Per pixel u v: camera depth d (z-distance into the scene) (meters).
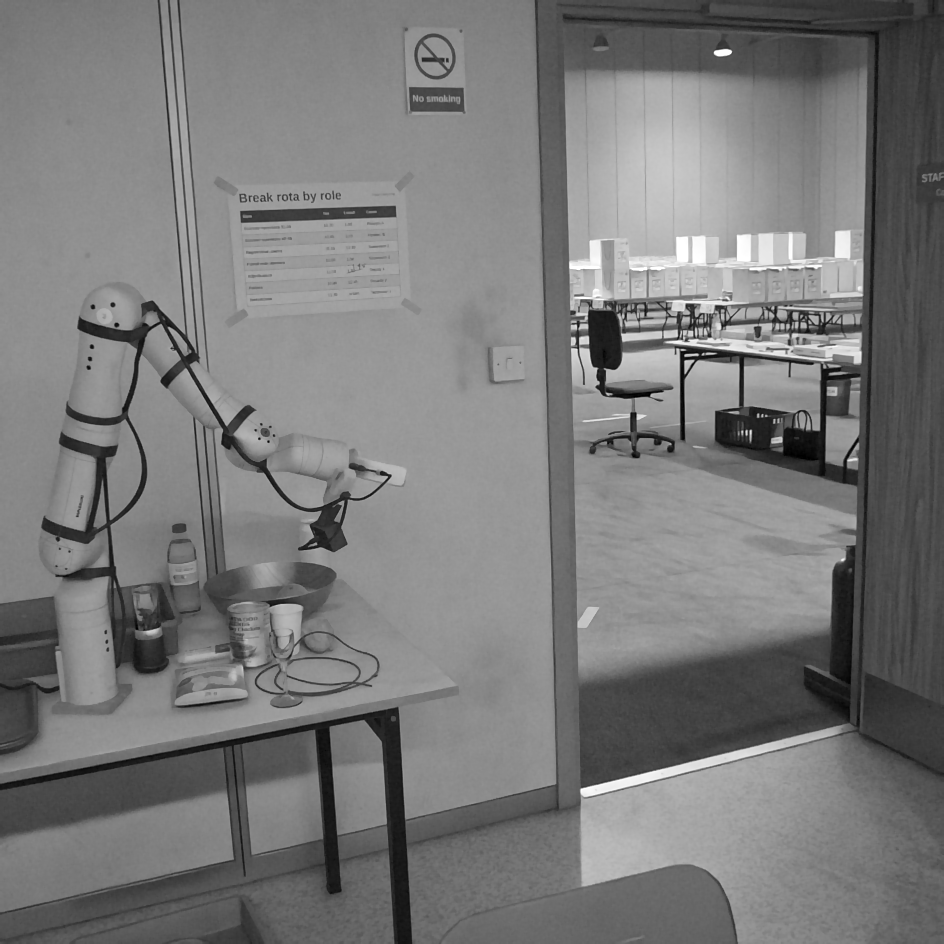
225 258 2.509
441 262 2.702
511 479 2.871
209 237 2.489
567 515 2.930
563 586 2.961
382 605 2.795
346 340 2.646
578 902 1.314
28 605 2.383
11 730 1.865
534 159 2.747
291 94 2.502
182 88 2.410
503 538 2.891
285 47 2.480
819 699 3.731
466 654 2.907
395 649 2.218
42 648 2.139
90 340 1.799
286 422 2.625
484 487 2.846
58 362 2.414
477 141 2.685
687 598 4.845
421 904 2.659
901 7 3.058
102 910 2.653
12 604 2.371
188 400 1.853
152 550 2.558
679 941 1.351
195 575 2.466
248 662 2.138
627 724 3.608
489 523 2.868
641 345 16.522
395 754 2.100
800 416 9.529
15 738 1.795
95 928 2.611
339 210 2.581
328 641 2.201
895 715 3.298
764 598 4.798
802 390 11.103
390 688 2.021
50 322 2.394
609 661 4.158
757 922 2.527
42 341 2.394
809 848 2.824
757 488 6.888
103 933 2.465
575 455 8.208
